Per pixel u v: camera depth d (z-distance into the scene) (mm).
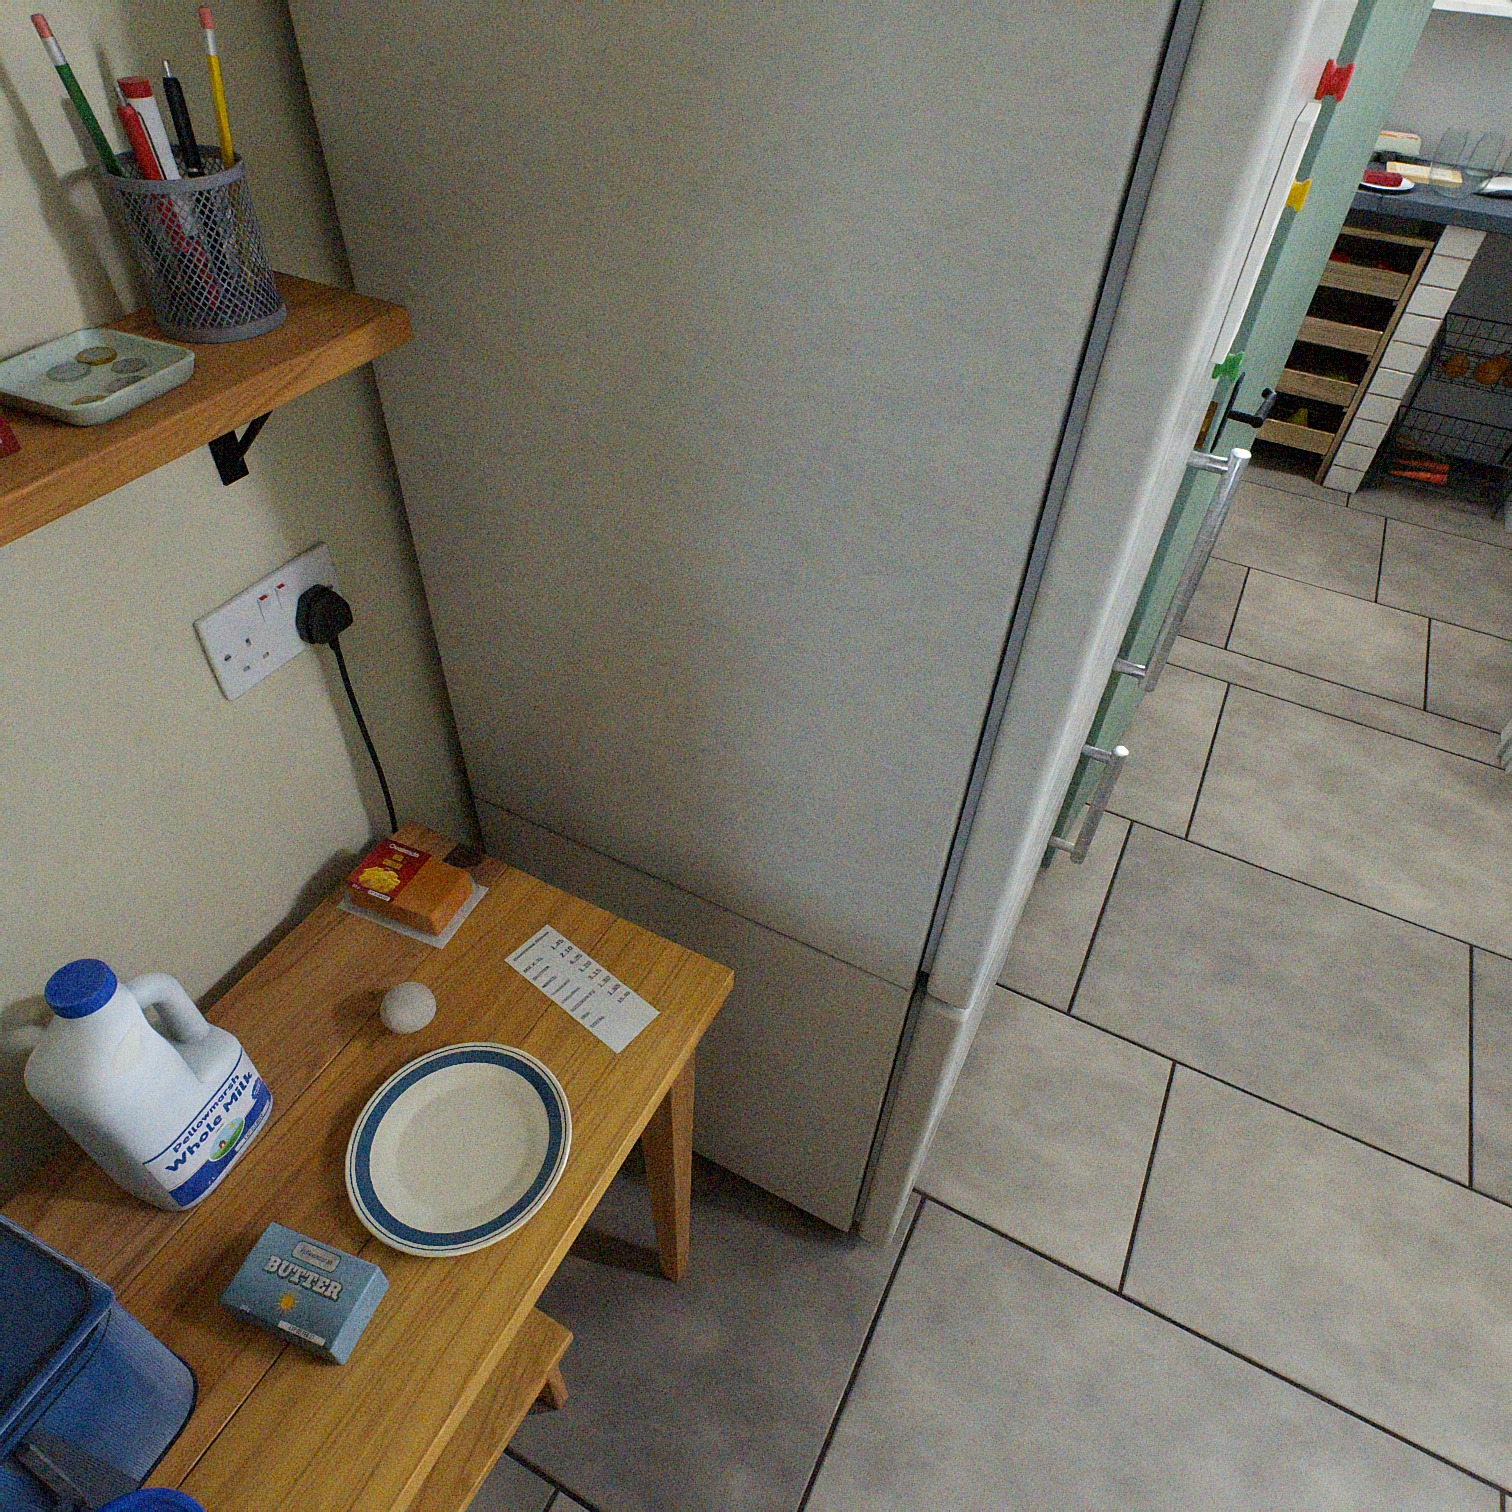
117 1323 634
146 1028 736
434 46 667
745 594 838
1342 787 2364
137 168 678
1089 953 2003
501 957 1022
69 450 569
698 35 587
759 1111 1430
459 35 654
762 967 1188
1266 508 3267
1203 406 973
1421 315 2972
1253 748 2447
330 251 836
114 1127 727
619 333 738
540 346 778
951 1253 1584
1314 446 3330
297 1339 745
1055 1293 1549
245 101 728
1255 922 2072
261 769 968
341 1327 743
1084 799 2220
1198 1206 1653
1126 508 643
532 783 1172
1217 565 3016
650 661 945
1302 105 644
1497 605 2927
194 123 701
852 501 734
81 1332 591
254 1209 838
